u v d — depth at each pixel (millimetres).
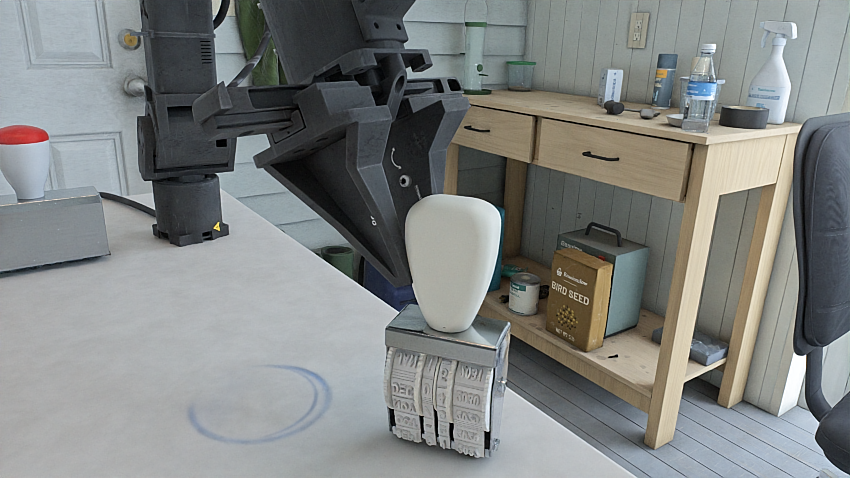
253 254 564
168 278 505
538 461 302
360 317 447
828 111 1670
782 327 1868
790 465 1707
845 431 1152
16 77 1708
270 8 268
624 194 2268
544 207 2620
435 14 2273
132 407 334
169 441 308
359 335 421
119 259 543
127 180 1948
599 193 2364
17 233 490
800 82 1716
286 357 390
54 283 489
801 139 1138
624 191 2266
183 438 311
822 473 1552
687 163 1510
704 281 2058
